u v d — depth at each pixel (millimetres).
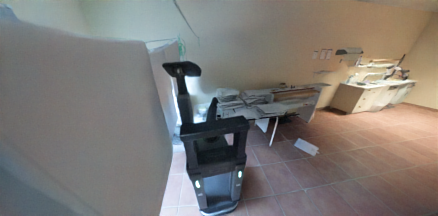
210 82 2076
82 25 1294
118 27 1454
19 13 789
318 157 1624
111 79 306
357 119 2444
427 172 1230
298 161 1600
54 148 164
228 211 1046
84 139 214
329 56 2292
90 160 220
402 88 2740
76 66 210
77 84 211
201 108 1938
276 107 1659
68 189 175
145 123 476
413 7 2087
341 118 2538
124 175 311
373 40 2339
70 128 191
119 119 325
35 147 143
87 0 1262
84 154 210
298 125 2436
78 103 210
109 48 306
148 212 398
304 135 2113
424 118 2256
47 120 159
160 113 660
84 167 206
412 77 2744
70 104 195
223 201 1012
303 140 1987
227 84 2155
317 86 2339
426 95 2568
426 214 902
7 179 186
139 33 1537
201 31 1684
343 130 2135
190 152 615
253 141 2096
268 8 1695
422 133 1844
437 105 2434
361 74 2752
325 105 2997
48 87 164
